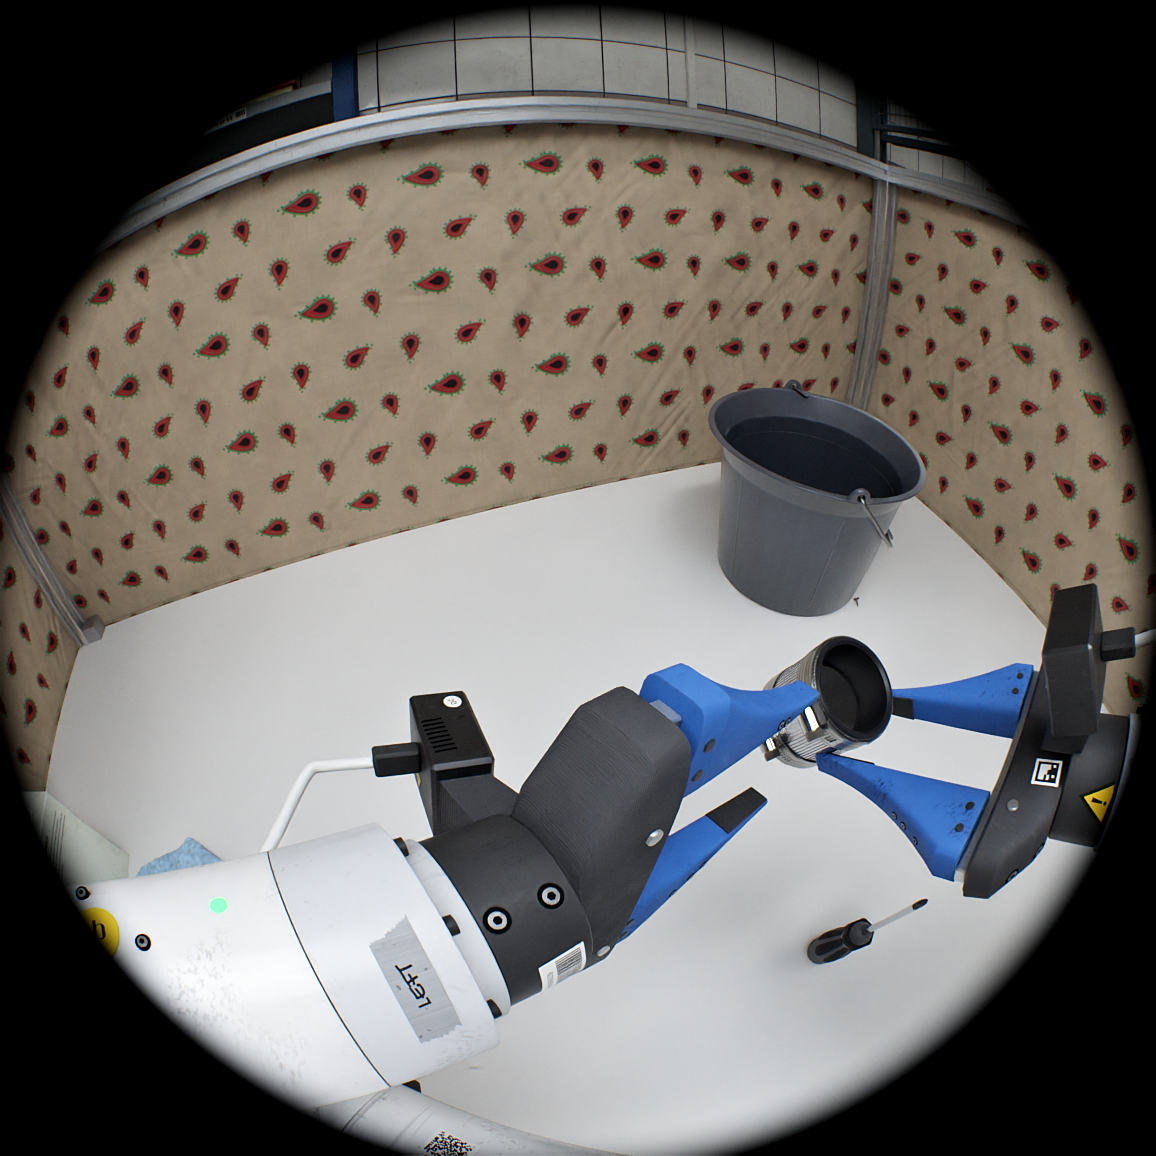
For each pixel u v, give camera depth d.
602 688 0.643
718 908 0.439
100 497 0.595
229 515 0.732
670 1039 0.341
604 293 0.719
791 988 0.363
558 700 0.633
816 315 0.846
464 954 0.104
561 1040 0.346
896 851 0.451
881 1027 0.304
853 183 0.652
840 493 0.785
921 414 0.852
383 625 0.728
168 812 0.490
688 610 0.731
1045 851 0.390
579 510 0.906
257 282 0.525
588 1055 0.333
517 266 0.651
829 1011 0.335
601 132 0.531
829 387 0.976
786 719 0.190
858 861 0.453
